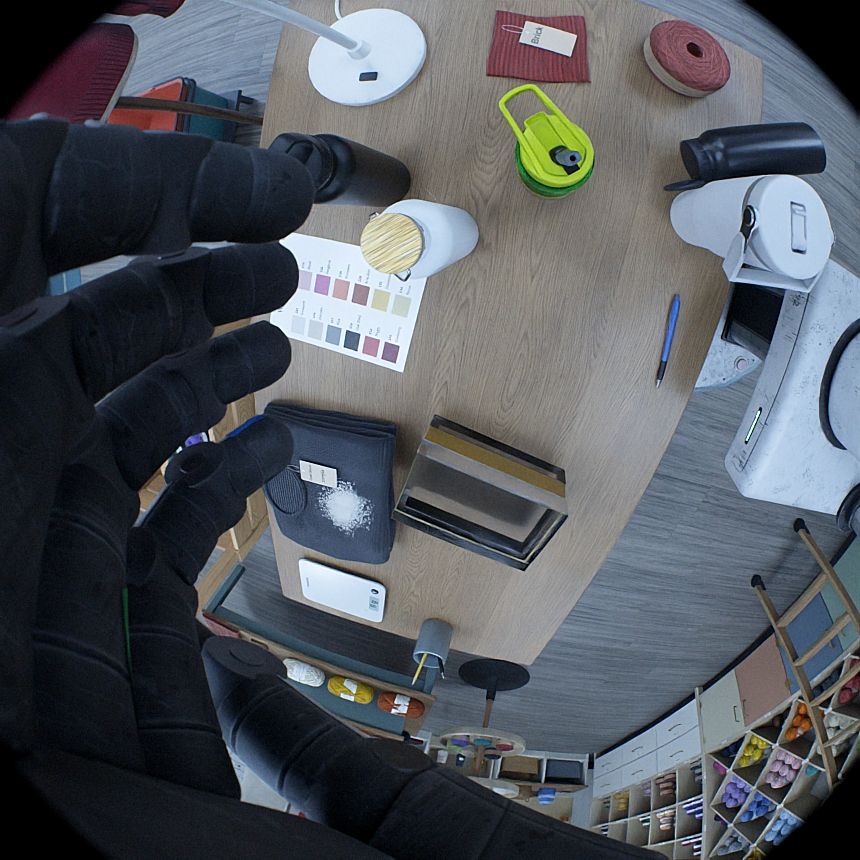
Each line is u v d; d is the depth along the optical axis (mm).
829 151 584
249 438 110
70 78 181
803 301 268
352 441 615
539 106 372
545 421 596
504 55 337
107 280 51
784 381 307
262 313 89
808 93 487
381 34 329
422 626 912
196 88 733
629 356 515
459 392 604
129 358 56
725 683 1871
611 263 459
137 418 71
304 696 78
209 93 802
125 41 210
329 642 2665
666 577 1671
